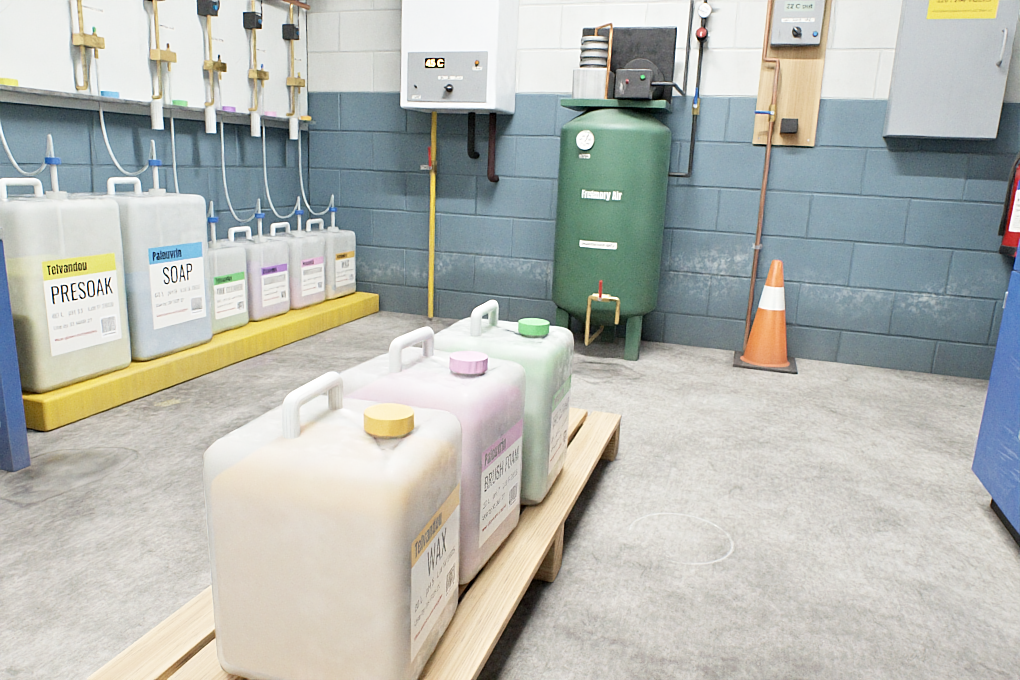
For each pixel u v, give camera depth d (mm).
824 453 2192
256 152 3518
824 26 3010
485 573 1252
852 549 1624
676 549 1597
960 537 1698
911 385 2972
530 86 3471
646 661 1223
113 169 2732
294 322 3210
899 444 2292
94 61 2575
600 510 1767
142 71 2783
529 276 3678
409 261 3875
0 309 1735
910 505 1858
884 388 2912
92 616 1270
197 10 3008
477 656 1037
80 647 1189
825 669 1219
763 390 2815
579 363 3092
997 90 2769
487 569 1265
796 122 3067
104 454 1954
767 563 1552
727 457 2131
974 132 2823
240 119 3353
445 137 3663
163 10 2844
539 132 3505
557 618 1333
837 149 3106
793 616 1365
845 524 1742
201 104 3104
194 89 3055
